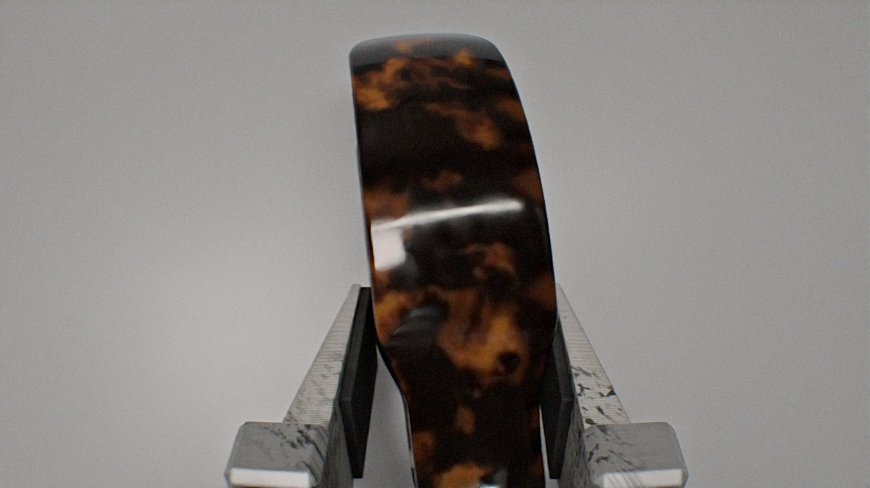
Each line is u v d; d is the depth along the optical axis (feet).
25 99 0.502
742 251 0.543
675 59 0.570
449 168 0.367
